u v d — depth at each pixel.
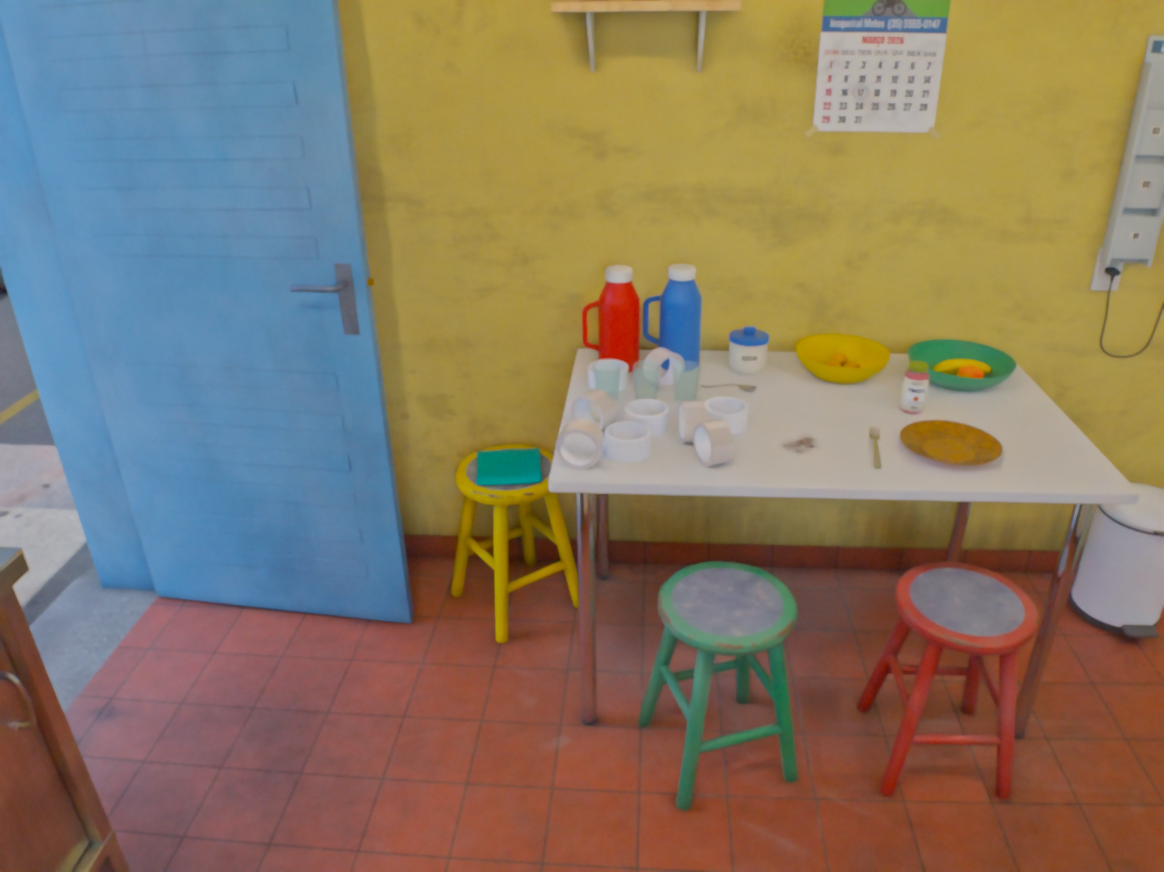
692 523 2.696
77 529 2.981
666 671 2.009
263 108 1.892
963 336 2.361
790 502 2.638
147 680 2.304
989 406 2.075
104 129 1.971
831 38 2.048
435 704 2.225
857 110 2.118
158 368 2.245
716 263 2.321
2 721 1.381
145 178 2.011
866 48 2.052
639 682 2.289
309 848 1.837
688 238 2.296
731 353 2.271
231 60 1.854
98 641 2.447
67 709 2.203
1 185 2.104
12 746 1.403
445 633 2.476
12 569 1.330
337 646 2.429
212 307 2.139
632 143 2.195
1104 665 2.299
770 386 2.196
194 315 2.158
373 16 2.098
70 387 2.355
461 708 2.211
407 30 2.108
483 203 2.292
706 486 1.762
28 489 3.235
